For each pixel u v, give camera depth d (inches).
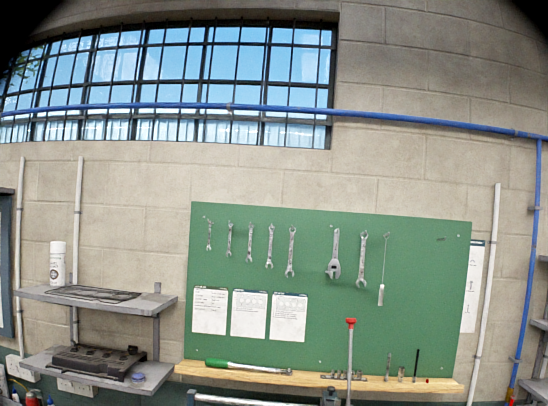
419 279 46.89
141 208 49.38
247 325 48.22
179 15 49.31
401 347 47.48
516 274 47.40
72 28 50.31
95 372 42.15
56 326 50.98
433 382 45.83
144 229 49.57
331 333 47.81
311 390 49.60
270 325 48.07
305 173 48.07
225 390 50.20
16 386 52.15
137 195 49.26
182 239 49.30
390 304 47.25
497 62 45.95
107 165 49.30
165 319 50.01
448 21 45.87
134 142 48.89
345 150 47.65
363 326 47.57
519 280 47.48
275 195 48.38
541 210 46.72
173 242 49.38
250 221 47.52
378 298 47.28
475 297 47.67
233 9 47.70
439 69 46.40
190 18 49.90
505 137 46.44
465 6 45.56
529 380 46.85
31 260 50.64
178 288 49.70
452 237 46.40
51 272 45.93
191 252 48.10
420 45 46.32
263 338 48.21
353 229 46.95
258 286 47.93
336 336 47.81
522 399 48.36
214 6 47.34
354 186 47.82
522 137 45.19
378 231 46.81
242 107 46.11
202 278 48.22
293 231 47.32
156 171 48.94
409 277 46.94
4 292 49.88
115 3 47.90
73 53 51.39
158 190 49.08
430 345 47.29
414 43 46.34
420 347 47.36
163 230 49.36
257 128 50.36
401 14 46.17
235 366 46.45
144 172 49.03
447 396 48.76
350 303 47.48
